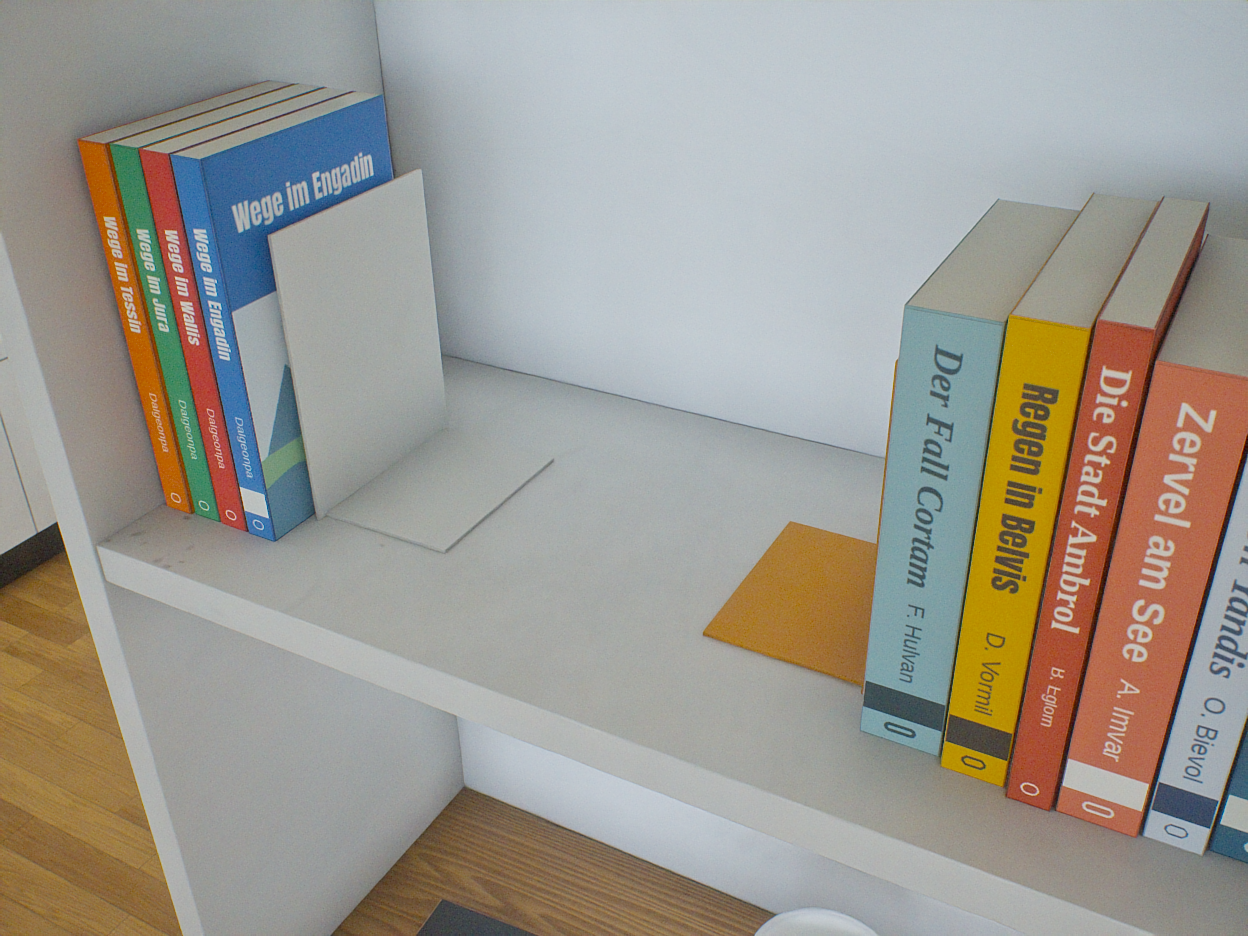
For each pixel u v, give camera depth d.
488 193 0.713
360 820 0.872
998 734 0.445
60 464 0.582
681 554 0.590
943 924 0.808
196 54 0.590
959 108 0.562
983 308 0.388
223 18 0.599
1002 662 0.430
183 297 0.552
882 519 0.432
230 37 0.605
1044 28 0.530
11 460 2.452
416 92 0.705
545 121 0.672
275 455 0.589
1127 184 0.542
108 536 0.611
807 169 0.612
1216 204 0.529
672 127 0.637
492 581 0.573
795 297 0.648
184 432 0.599
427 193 0.735
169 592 0.592
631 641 0.533
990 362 0.385
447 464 0.663
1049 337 0.368
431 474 0.654
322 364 0.594
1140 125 0.529
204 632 0.687
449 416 0.715
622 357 0.721
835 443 0.677
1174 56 0.511
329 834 0.842
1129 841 0.433
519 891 0.904
